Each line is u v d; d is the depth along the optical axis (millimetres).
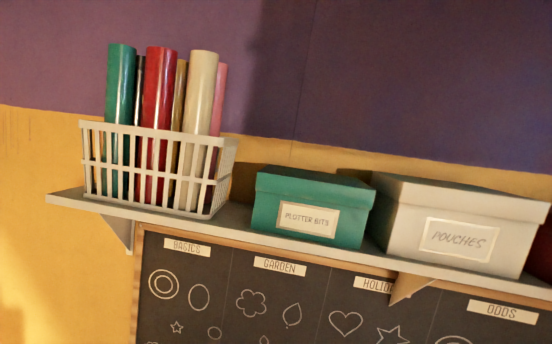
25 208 946
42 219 940
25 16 830
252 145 765
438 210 502
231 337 864
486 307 710
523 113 637
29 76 860
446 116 666
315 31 689
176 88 666
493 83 638
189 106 581
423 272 506
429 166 690
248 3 708
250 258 809
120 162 603
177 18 747
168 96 597
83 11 793
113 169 639
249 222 620
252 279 819
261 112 746
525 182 658
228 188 798
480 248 497
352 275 761
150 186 625
